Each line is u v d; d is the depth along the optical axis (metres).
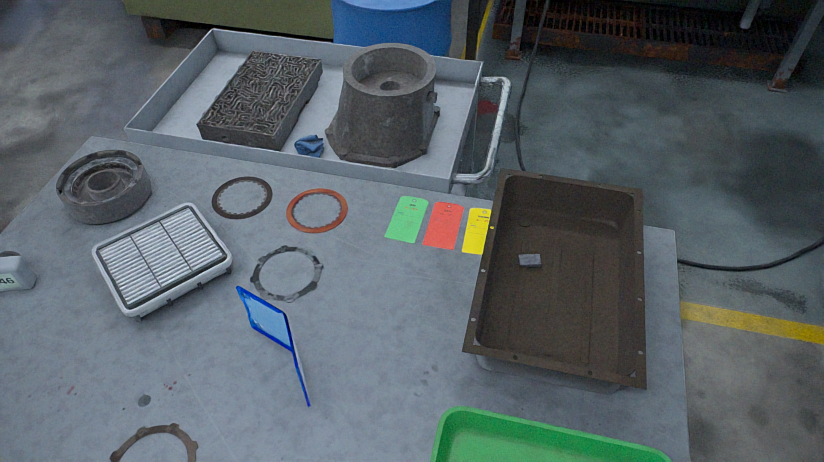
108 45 3.306
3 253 1.065
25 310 1.050
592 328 1.010
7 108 2.932
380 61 1.446
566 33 3.182
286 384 0.950
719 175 2.556
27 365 0.978
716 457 1.757
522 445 0.877
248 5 3.069
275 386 0.947
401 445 0.882
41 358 0.986
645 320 1.021
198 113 1.535
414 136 1.383
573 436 0.860
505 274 1.088
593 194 1.135
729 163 2.606
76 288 1.081
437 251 1.129
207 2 3.115
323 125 1.496
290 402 0.929
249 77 1.542
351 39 2.229
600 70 3.089
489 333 1.006
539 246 1.132
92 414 0.920
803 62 2.996
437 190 1.293
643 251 1.017
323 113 1.529
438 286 1.074
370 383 0.949
